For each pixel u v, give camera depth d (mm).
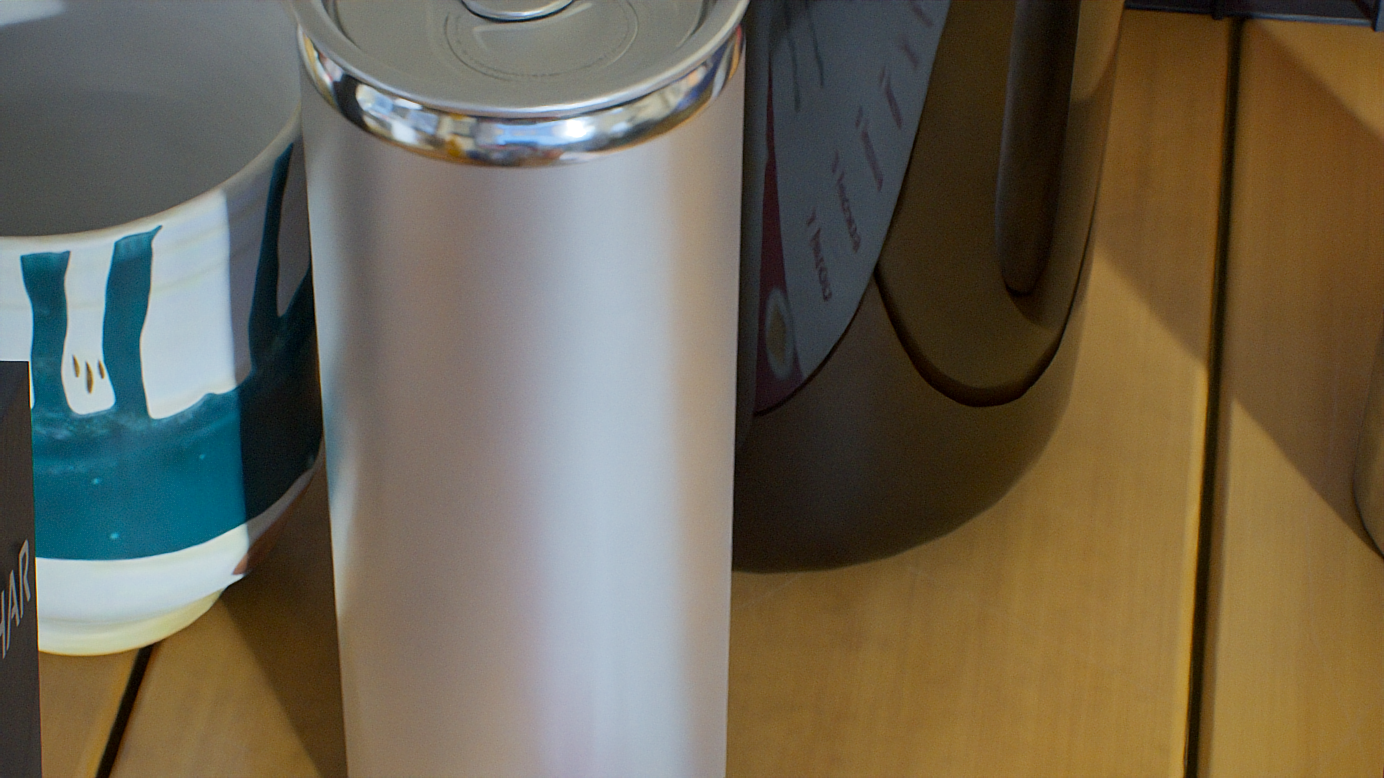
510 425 502
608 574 524
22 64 602
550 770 548
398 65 478
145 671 612
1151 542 638
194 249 544
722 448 531
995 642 620
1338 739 606
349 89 478
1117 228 697
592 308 491
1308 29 742
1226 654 619
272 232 557
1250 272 689
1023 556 634
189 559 587
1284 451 655
